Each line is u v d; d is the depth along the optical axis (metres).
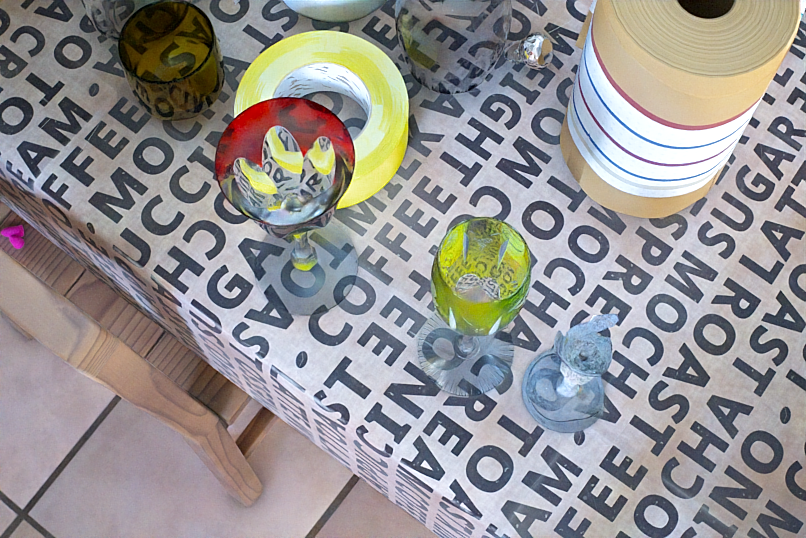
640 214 0.985
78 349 0.802
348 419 0.933
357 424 0.932
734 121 0.833
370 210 0.991
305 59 0.982
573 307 0.965
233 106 1.021
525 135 1.015
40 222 1.119
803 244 0.985
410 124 1.017
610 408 0.939
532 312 0.964
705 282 0.973
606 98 0.856
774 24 0.784
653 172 0.902
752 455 0.927
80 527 1.665
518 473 0.920
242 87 0.973
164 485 1.687
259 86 0.974
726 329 0.960
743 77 0.773
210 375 1.279
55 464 1.694
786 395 0.943
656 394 0.942
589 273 0.975
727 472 0.922
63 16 1.050
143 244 0.977
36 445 1.703
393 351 0.952
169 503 1.679
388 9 1.054
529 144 1.012
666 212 0.983
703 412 0.938
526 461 0.924
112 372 0.906
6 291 0.811
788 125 1.021
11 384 1.732
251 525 1.670
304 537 1.667
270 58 0.982
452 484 0.916
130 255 0.976
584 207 0.994
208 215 0.988
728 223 0.990
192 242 0.979
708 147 0.863
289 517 1.674
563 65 1.037
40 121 1.014
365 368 0.946
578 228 0.988
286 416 1.094
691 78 0.772
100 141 1.009
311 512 1.677
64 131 1.012
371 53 0.984
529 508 0.910
